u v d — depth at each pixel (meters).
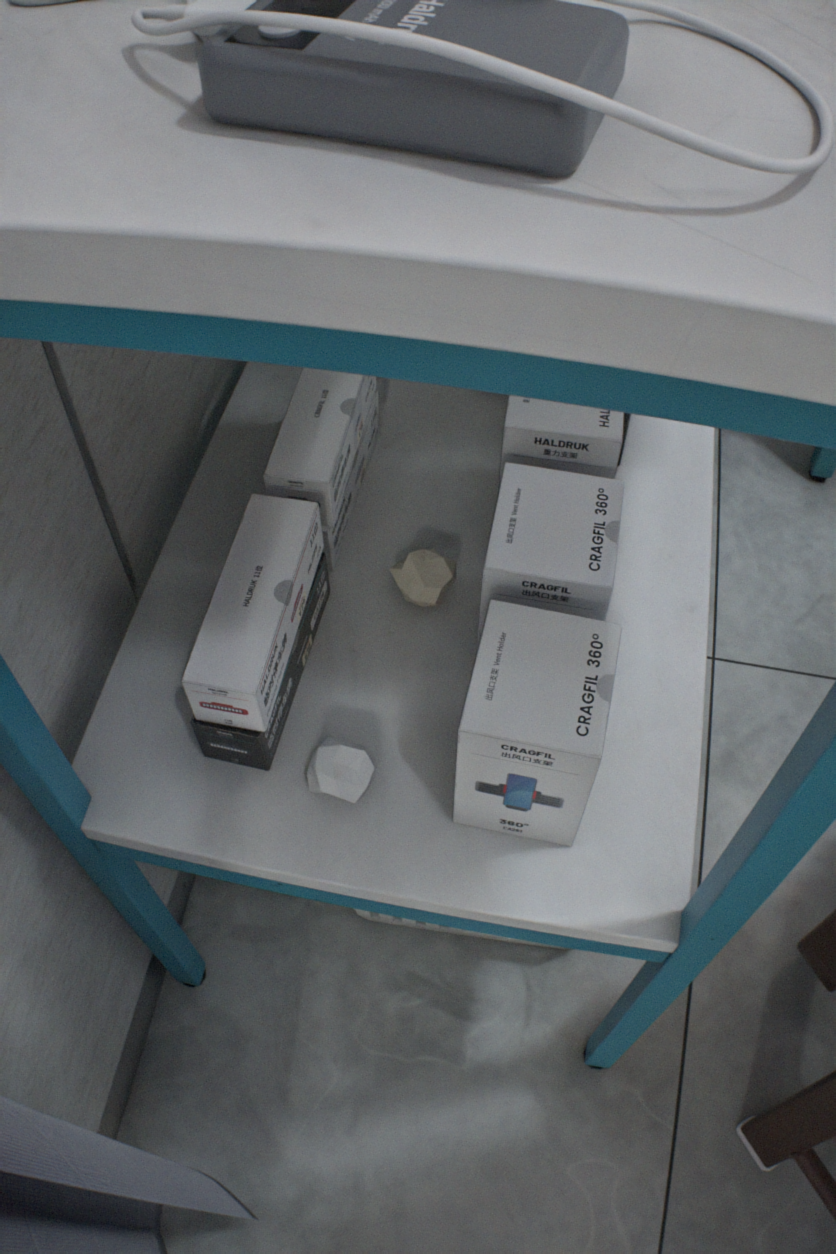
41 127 0.249
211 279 0.227
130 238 0.220
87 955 0.747
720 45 0.279
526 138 0.220
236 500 0.766
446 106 0.220
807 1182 0.833
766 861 0.450
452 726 0.657
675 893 0.591
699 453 0.796
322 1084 0.893
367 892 0.595
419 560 0.697
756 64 0.272
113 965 0.806
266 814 0.621
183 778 0.634
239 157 0.236
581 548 0.586
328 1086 0.892
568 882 0.596
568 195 0.225
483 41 0.228
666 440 0.804
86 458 0.624
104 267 0.229
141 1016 0.893
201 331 0.257
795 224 0.221
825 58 0.278
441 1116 0.877
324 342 0.253
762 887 0.476
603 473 0.648
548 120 0.215
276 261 0.219
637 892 0.592
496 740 0.519
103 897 0.767
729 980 0.947
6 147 0.244
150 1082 0.890
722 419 0.247
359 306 0.226
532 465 0.654
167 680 0.675
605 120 0.247
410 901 0.594
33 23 0.293
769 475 1.325
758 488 1.312
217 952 0.964
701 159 0.237
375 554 0.736
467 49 0.209
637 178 0.231
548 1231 0.817
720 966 0.955
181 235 0.218
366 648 0.690
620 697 0.669
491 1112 0.879
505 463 0.625
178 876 0.952
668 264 0.210
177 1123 0.869
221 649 0.582
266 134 0.242
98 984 0.777
